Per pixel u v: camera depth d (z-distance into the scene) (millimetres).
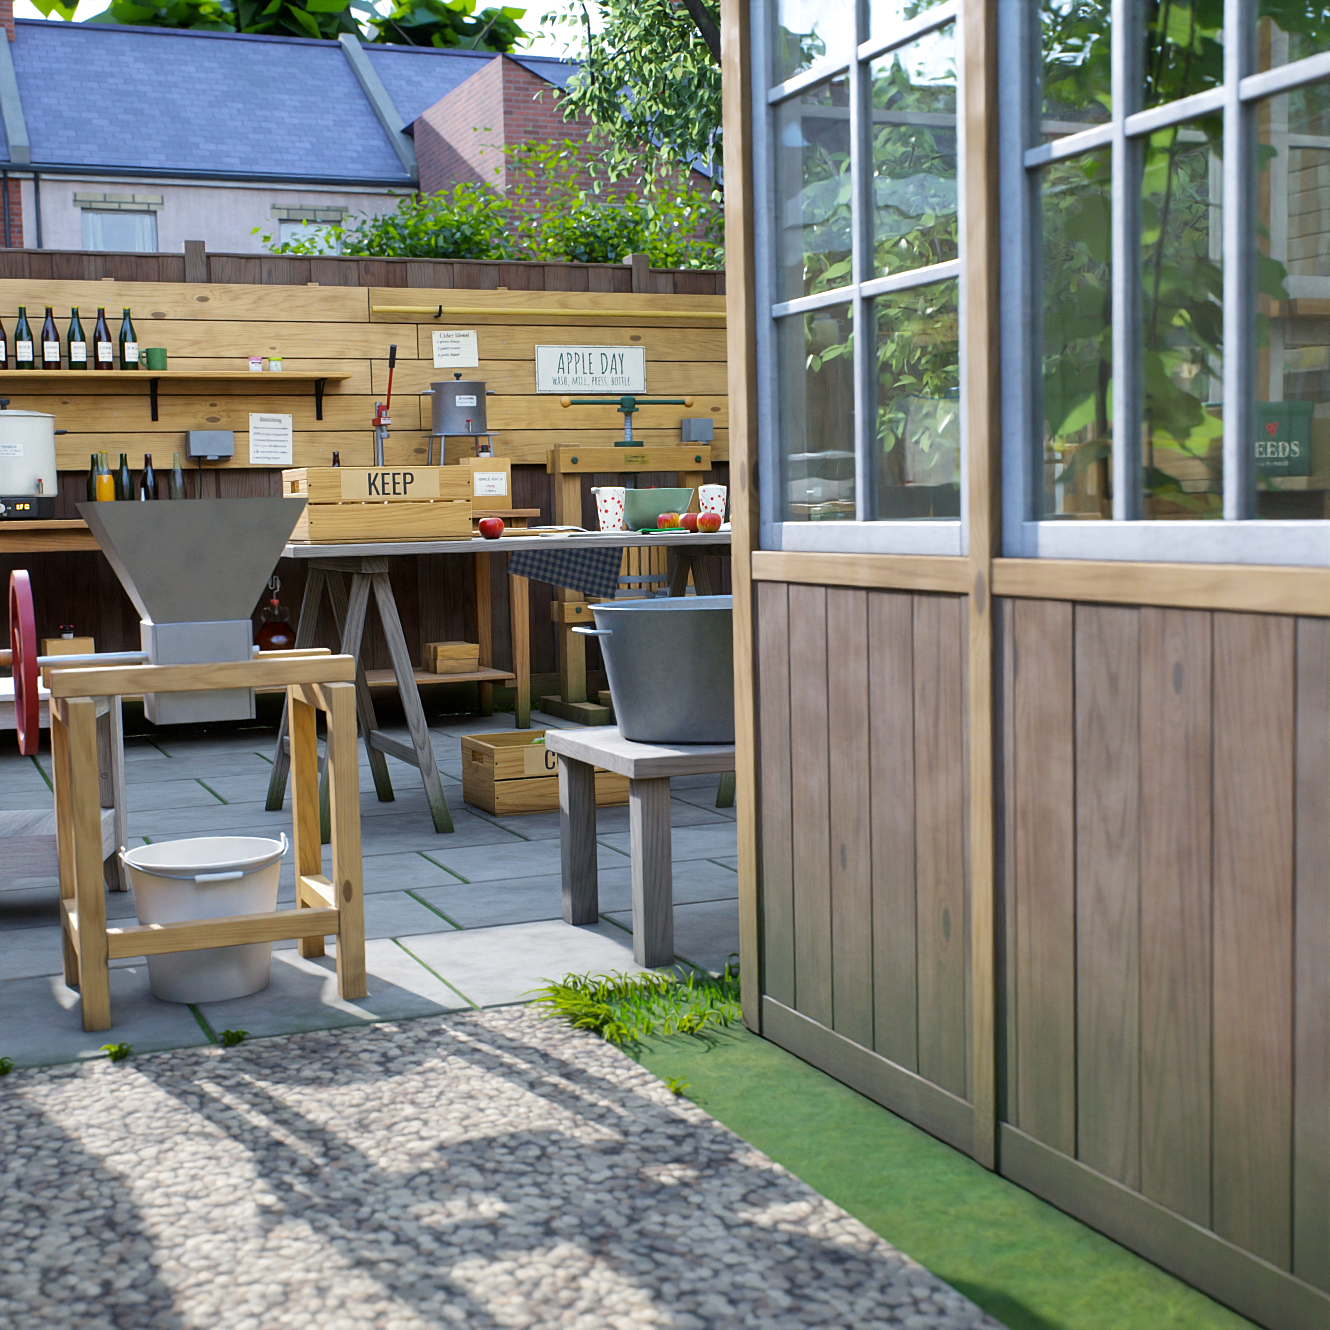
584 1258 2150
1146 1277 2065
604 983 3293
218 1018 3195
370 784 5903
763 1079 2807
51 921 4000
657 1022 3034
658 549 7575
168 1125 2654
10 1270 2154
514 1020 3157
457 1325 1981
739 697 3024
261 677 3278
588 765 3834
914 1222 2238
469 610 7906
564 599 7531
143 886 3290
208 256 7399
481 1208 2311
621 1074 2843
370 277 7647
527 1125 2618
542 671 8057
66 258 7190
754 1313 1993
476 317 7778
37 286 7109
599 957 3570
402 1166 2466
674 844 4738
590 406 7998
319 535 4835
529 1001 3272
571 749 3730
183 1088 2825
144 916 3313
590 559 5842
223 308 7380
